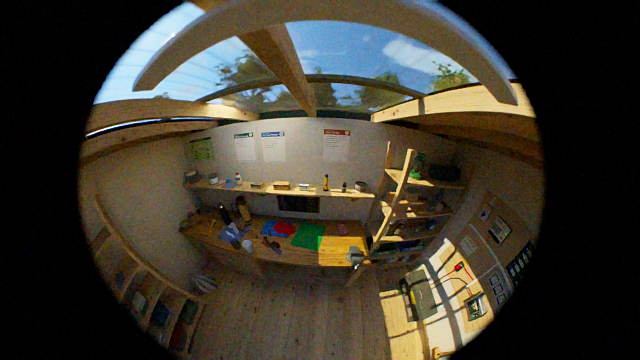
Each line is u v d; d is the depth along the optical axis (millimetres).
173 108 292
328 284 1388
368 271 1523
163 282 403
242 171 1240
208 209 1497
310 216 1449
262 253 999
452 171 792
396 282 1248
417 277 998
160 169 834
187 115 386
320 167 1157
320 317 925
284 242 1138
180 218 1119
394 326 607
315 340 608
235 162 1196
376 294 1146
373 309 940
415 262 1357
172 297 438
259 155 1144
